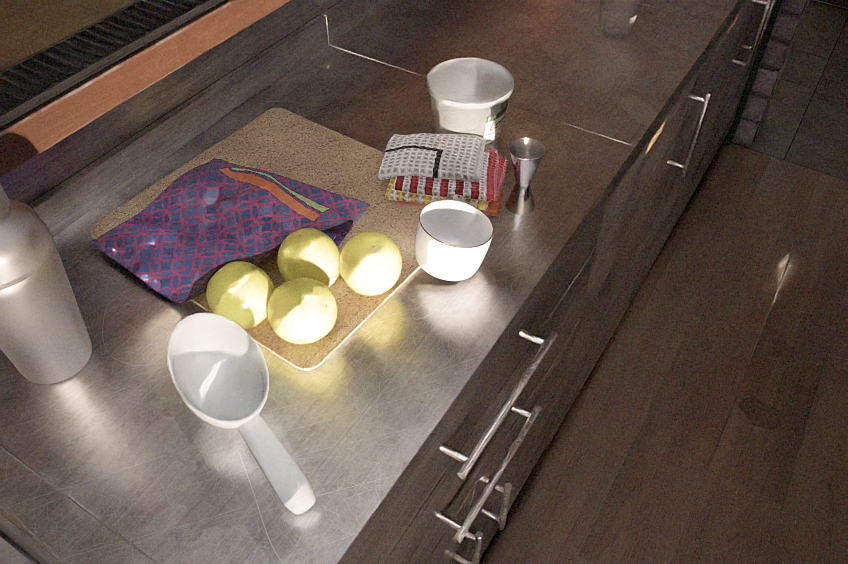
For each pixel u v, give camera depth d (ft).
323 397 2.397
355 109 3.568
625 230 4.574
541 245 2.902
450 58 3.911
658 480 5.429
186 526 2.085
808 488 5.380
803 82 9.332
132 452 2.251
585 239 3.531
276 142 3.352
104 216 2.995
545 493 5.357
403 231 2.934
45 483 2.176
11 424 2.318
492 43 4.026
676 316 6.555
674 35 4.102
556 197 3.108
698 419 5.800
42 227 2.132
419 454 2.287
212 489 2.166
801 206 7.619
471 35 4.088
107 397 2.393
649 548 5.066
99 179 3.015
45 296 2.171
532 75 3.793
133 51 2.754
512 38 4.066
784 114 8.814
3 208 2.010
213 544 2.049
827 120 8.734
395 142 3.238
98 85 2.646
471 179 3.006
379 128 3.457
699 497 5.334
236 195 2.973
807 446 5.628
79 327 2.388
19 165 2.497
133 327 2.602
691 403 5.906
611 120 3.510
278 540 2.058
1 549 2.513
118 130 3.050
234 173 3.088
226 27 3.082
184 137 3.342
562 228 2.972
